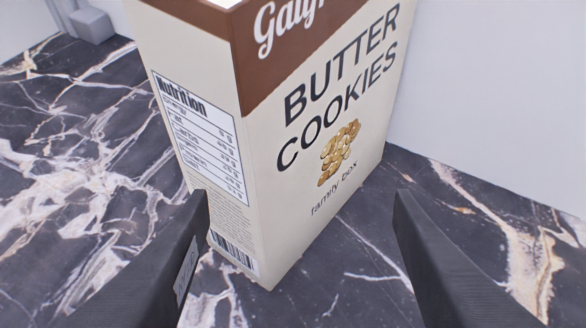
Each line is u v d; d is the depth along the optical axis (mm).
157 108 361
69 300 248
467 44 239
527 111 246
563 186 268
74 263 264
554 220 277
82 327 68
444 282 80
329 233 274
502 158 279
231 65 121
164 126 345
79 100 370
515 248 264
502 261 259
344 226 278
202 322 237
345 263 260
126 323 69
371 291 248
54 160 323
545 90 232
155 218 285
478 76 248
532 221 277
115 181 308
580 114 230
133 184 305
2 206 295
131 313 71
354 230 276
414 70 270
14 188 305
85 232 279
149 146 331
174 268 89
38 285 254
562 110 234
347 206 288
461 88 260
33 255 268
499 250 264
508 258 260
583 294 244
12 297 250
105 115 356
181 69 143
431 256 88
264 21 121
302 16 136
